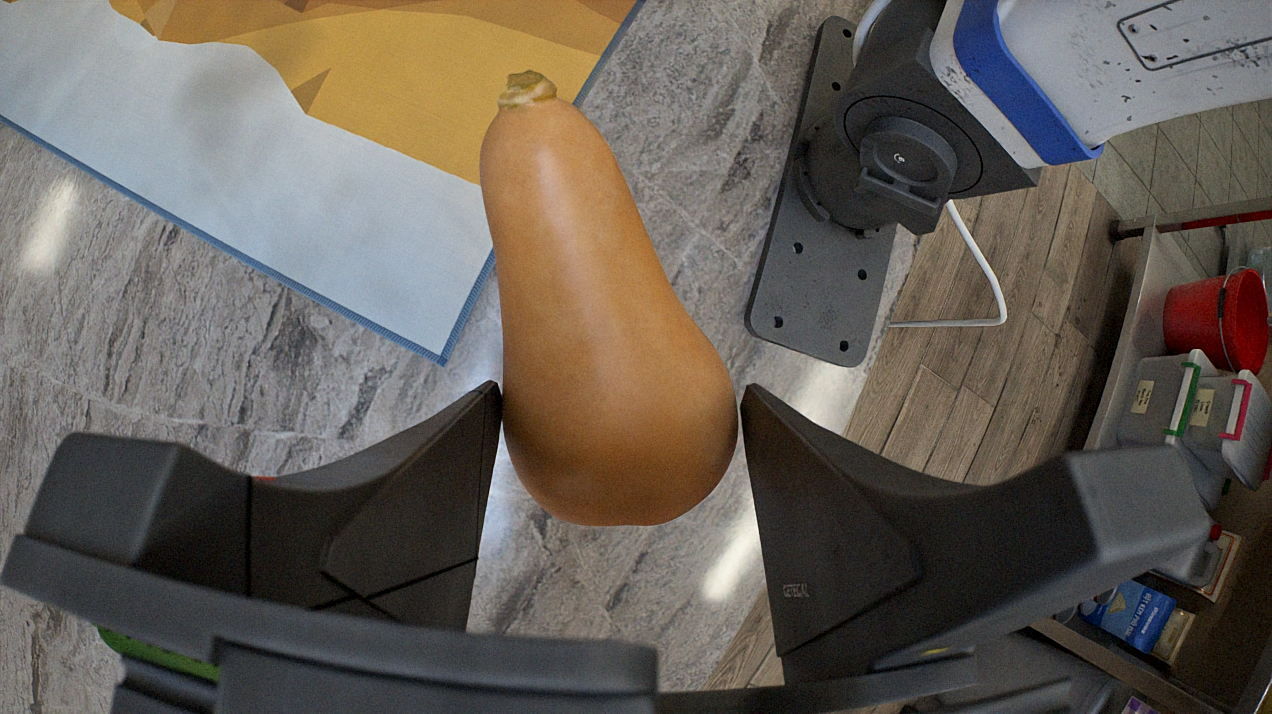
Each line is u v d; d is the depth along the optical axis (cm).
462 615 11.8
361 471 8.1
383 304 26.1
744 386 29.0
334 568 6.3
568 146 11.2
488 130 11.7
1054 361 122.1
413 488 9.0
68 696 23.7
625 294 12.5
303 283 25.4
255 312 25.2
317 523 6.1
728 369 28.9
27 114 21.1
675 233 28.1
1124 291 125.9
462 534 11.9
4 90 20.4
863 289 28.6
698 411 13.6
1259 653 72.5
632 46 27.1
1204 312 94.0
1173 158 129.0
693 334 14.2
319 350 25.9
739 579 29.7
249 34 23.7
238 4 23.4
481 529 13.5
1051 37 10.0
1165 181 128.3
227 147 24.1
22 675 22.8
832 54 27.6
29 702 22.9
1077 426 125.0
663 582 29.1
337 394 26.2
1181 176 130.0
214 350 25.0
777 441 12.1
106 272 23.5
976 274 116.7
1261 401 76.2
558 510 14.4
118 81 22.4
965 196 18.2
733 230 28.5
